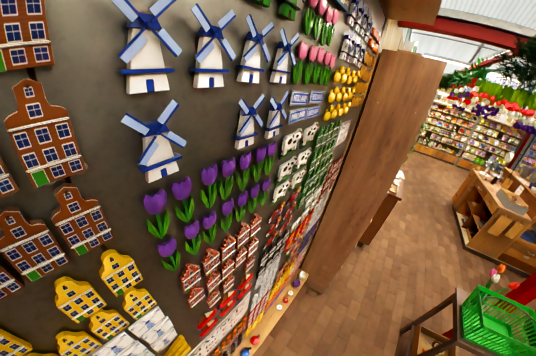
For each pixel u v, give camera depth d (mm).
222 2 153
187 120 182
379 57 897
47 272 112
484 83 1853
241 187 301
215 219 272
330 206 1336
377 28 605
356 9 393
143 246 196
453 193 3888
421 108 828
